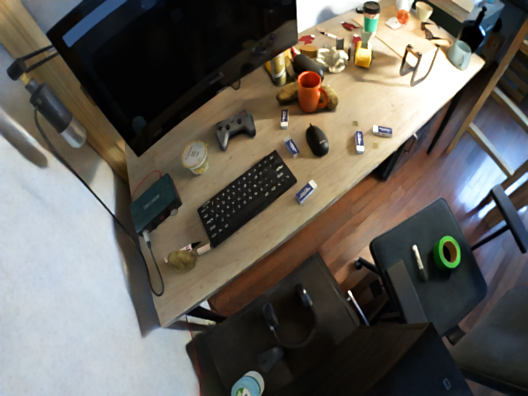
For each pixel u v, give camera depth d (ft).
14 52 1.218
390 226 4.196
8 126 1.082
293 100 2.618
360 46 2.622
